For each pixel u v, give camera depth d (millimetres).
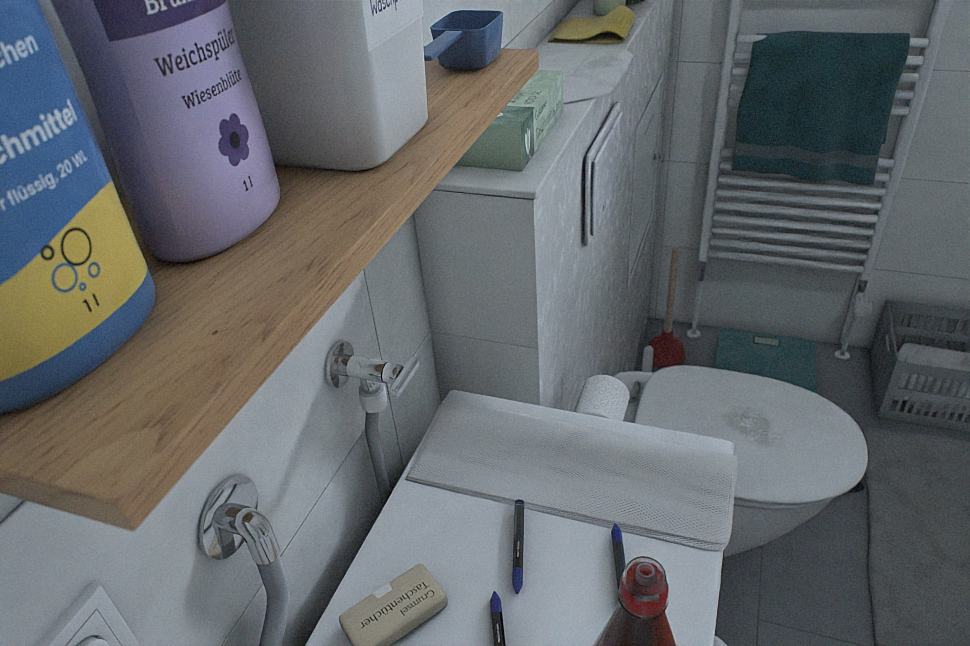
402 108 530
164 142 385
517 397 1117
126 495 287
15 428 321
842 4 1827
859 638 1588
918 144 1958
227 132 414
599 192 1206
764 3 1884
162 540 604
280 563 711
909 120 1861
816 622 1624
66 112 317
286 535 789
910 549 1745
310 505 829
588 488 891
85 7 341
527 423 982
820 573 1721
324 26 450
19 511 471
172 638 634
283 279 407
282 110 500
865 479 1930
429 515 879
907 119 1862
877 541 1767
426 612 756
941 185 1999
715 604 761
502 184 917
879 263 2186
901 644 1559
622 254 1716
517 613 766
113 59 357
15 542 472
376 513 1007
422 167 516
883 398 2076
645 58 1609
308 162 521
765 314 2417
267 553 683
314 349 788
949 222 2049
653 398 1581
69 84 323
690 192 2254
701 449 921
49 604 504
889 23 1817
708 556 806
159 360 354
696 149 2168
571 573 801
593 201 1187
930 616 1608
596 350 1555
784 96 1895
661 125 2087
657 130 2005
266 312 382
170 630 630
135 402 330
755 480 1382
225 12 405
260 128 448
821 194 2123
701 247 2267
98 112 382
